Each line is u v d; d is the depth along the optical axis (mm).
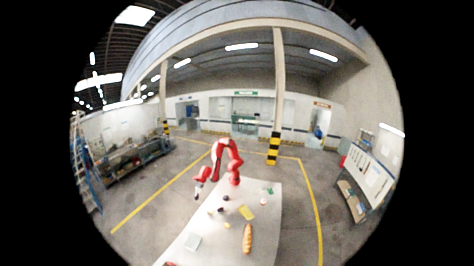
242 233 586
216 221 710
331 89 4090
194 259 261
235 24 1942
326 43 1509
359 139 1687
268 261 269
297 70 5723
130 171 1678
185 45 2777
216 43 3522
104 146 943
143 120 2542
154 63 3726
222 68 7424
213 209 839
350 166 1124
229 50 4362
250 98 8600
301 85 6603
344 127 3102
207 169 894
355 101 1978
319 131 5589
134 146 1944
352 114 2355
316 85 6011
